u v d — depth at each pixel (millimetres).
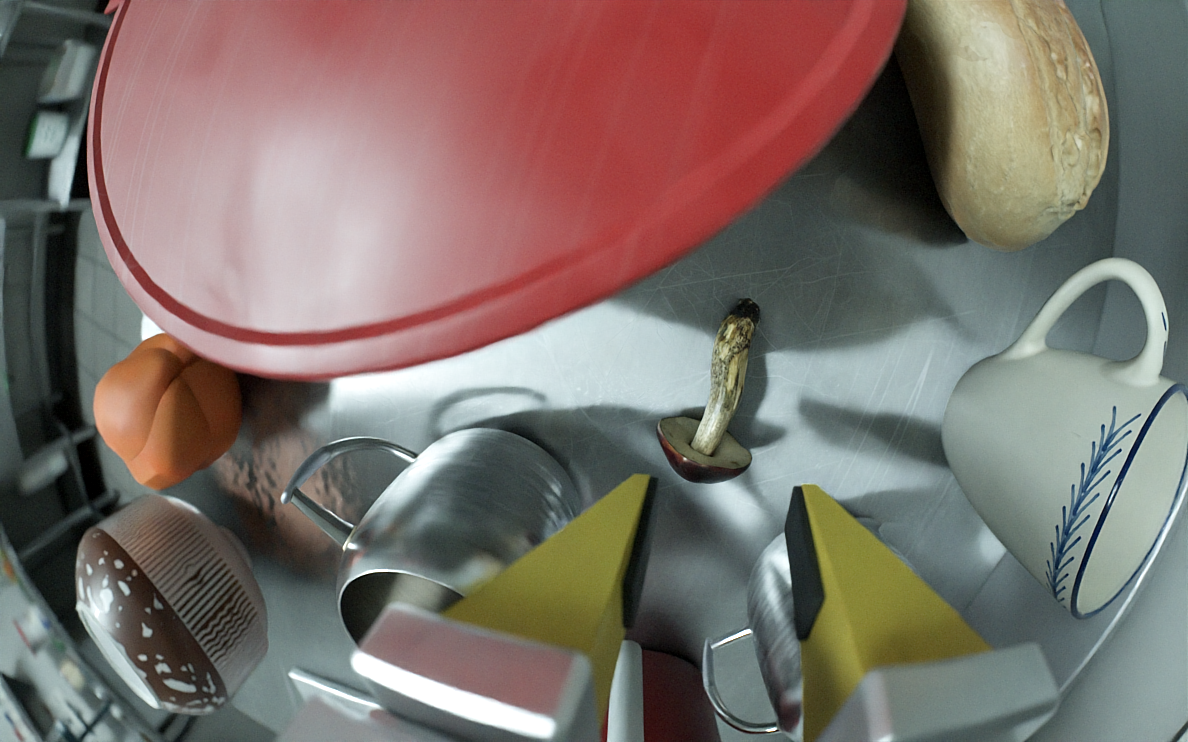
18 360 844
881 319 159
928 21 81
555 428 177
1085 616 74
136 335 1135
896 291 156
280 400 180
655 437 176
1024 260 146
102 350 1166
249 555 210
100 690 544
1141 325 115
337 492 191
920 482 177
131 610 99
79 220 1000
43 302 989
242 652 149
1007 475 110
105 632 86
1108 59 97
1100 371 83
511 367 171
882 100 135
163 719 656
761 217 152
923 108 106
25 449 922
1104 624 95
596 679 53
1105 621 95
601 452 178
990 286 152
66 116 612
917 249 151
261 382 178
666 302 162
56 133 586
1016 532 104
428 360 52
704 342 165
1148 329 59
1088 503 71
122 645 89
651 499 88
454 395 175
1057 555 80
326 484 190
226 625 143
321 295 52
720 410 148
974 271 151
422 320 51
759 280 158
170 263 51
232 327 53
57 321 1132
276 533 201
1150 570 80
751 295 160
